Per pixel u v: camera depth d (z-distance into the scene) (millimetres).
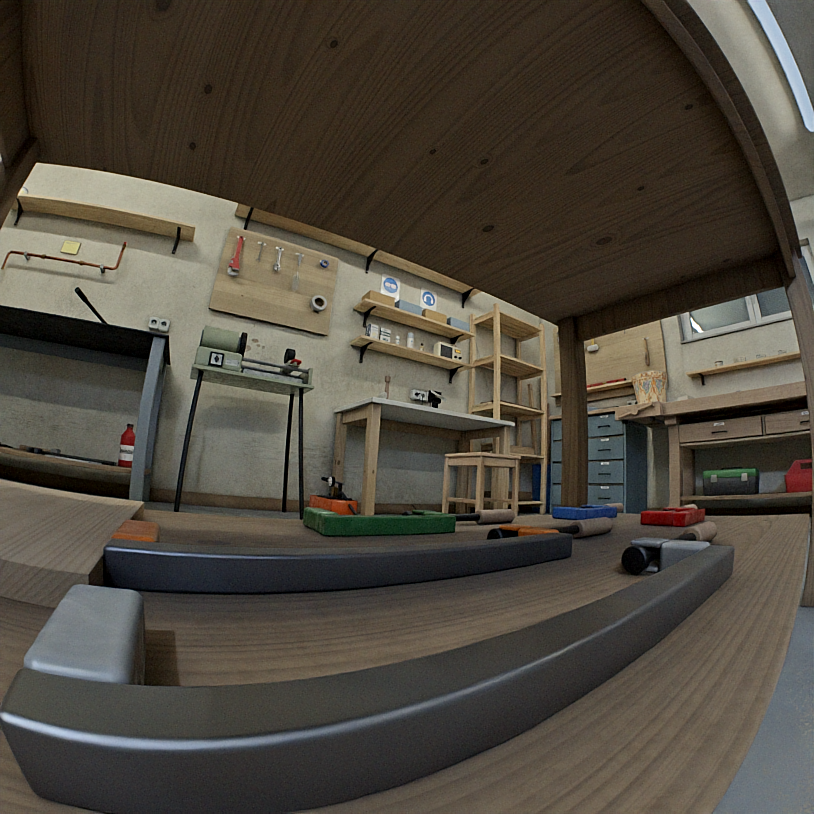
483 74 402
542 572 310
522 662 94
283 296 2642
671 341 2956
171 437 2155
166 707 54
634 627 126
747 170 436
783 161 1588
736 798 111
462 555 295
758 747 164
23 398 1636
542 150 530
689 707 83
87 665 56
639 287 915
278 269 2593
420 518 537
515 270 920
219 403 2352
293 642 150
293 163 591
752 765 143
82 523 222
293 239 2773
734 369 2428
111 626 79
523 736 87
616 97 395
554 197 640
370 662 138
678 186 537
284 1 283
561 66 366
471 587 264
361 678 83
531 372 3728
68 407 1807
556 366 4003
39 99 299
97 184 1943
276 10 295
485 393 3660
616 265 833
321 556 234
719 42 976
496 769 72
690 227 637
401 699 74
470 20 318
